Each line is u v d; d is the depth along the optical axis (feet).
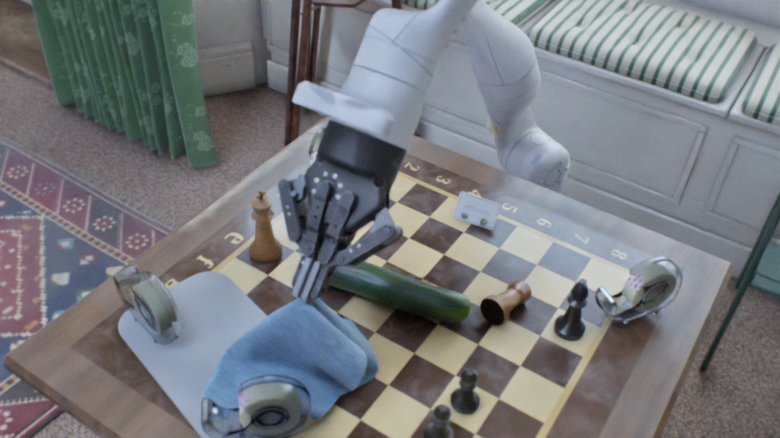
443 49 2.190
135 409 2.437
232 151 7.407
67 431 5.000
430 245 3.074
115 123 7.373
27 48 8.732
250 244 2.987
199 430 2.375
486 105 3.801
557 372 2.613
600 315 2.821
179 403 2.448
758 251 4.915
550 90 6.402
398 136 2.149
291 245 3.042
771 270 5.092
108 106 7.328
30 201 6.705
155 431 2.379
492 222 3.155
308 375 2.517
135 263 2.934
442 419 2.284
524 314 2.810
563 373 2.611
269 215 2.858
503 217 3.224
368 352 2.530
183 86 6.519
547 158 3.999
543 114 6.569
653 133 6.085
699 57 5.951
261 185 3.326
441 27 2.119
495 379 2.580
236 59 8.022
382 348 2.663
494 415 2.471
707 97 5.664
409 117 2.155
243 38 7.966
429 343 2.688
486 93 3.669
